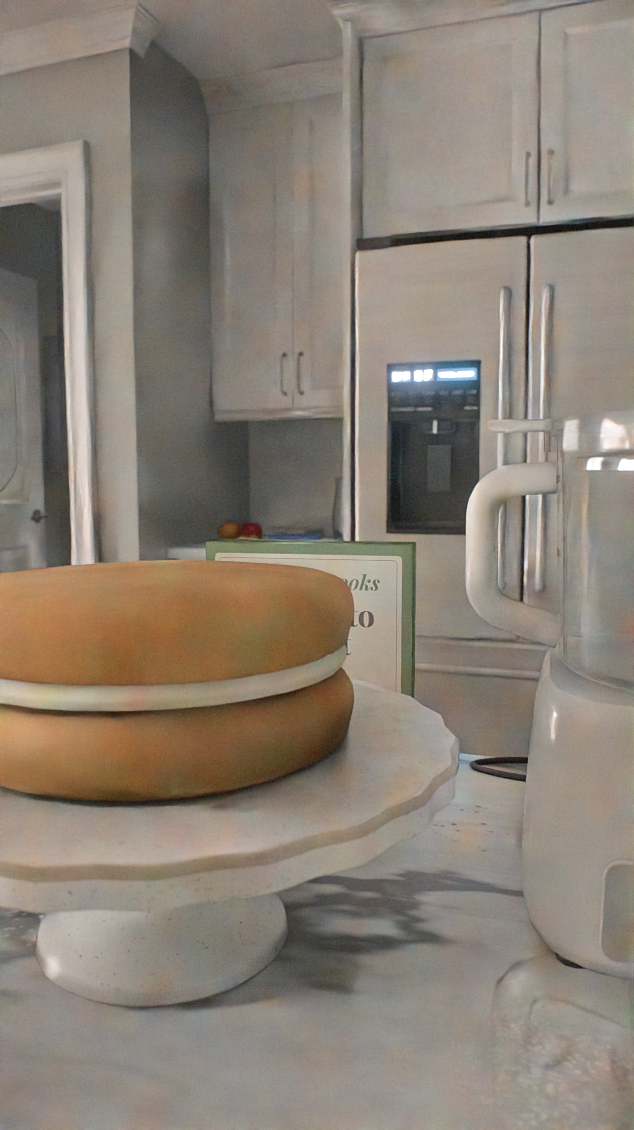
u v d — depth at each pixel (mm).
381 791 344
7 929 435
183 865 278
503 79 2197
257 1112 308
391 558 623
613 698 399
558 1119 302
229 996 380
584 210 2160
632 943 363
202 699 331
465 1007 371
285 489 3200
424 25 2236
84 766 323
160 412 2600
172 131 2594
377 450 2250
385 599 628
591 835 373
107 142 2400
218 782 334
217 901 409
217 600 334
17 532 3683
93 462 2516
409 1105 311
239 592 344
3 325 3544
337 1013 367
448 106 2253
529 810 419
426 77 2264
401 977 394
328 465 3131
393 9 2236
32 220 3976
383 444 2242
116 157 2395
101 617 319
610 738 381
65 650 319
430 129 2277
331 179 2693
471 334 2132
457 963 405
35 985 387
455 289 2133
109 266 2441
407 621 626
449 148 2265
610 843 369
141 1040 349
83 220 2424
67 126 2439
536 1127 299
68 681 324
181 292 2693
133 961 380
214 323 2880
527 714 2191
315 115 2679
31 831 305
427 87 2266
